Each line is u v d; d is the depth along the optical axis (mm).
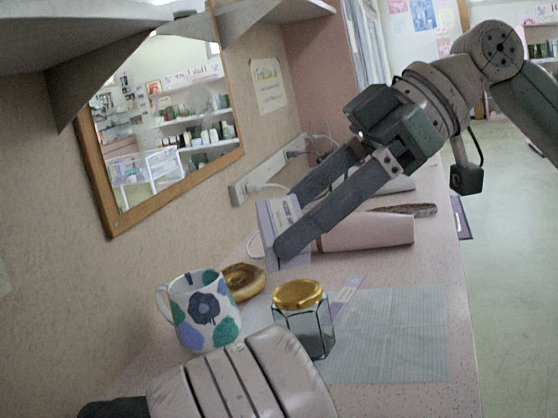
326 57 1398
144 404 465
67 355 473
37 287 448
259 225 363
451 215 848
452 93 312
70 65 465
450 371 433
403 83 329
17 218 433
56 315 468
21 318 420
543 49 3677
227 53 993
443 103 316
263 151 1144
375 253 761
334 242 767
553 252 2209
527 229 2564
